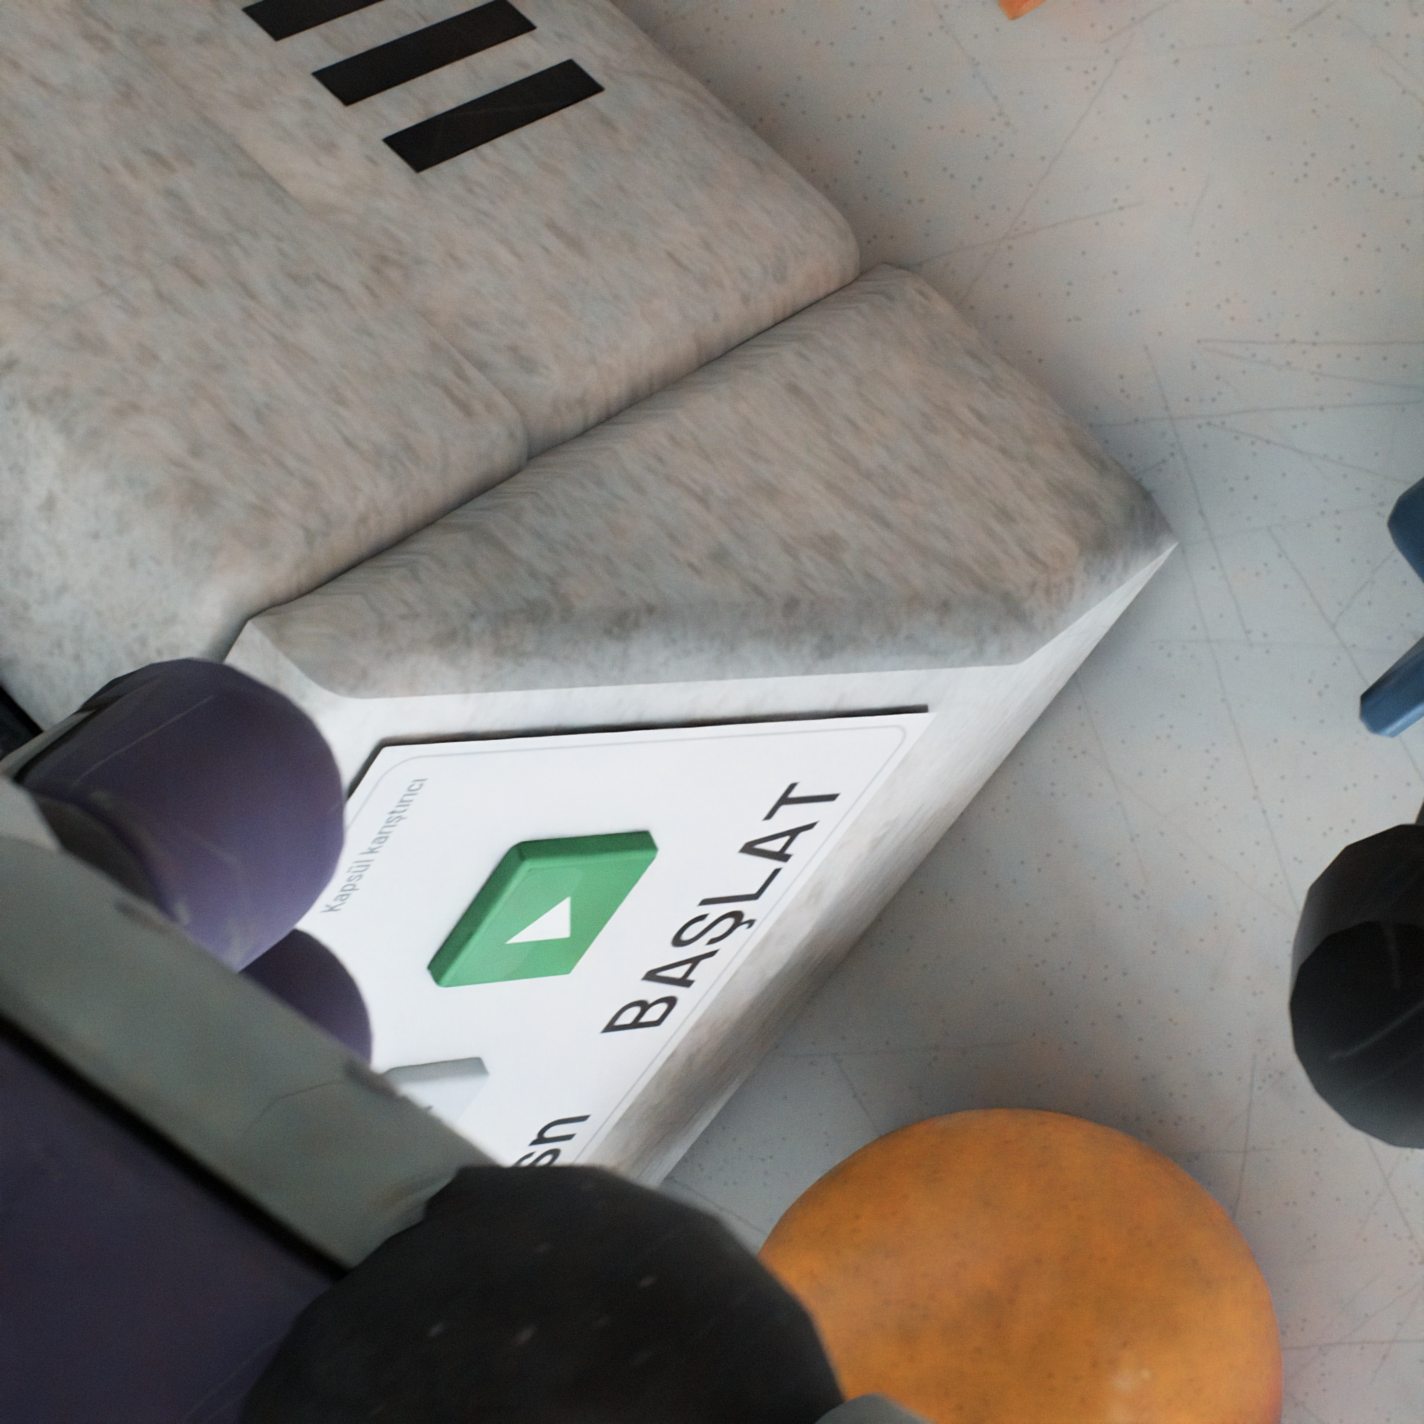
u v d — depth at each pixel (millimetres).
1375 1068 301
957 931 535
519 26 477
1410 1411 523
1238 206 469
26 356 400
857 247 489
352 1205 122
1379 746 487
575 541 417
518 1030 468
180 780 178
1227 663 495
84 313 403
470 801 418
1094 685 507
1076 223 483
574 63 478
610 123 473
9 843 133
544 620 408
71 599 407
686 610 420
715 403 446
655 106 481
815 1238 500
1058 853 521
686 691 422
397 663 397
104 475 398
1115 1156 501
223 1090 124
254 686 186
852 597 434
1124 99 472
